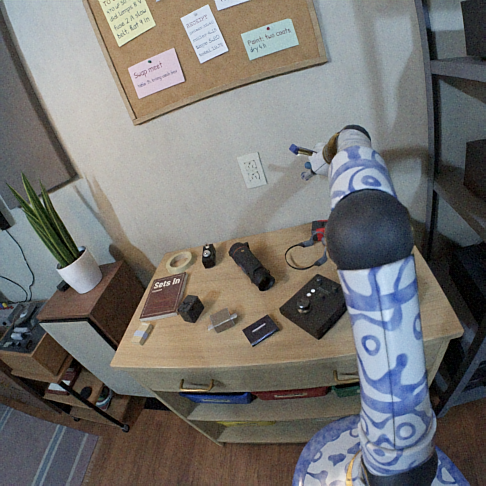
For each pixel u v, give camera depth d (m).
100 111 0.778
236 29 0.608
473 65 0.393
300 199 0.898
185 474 1.017
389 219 0.227
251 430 1.047
